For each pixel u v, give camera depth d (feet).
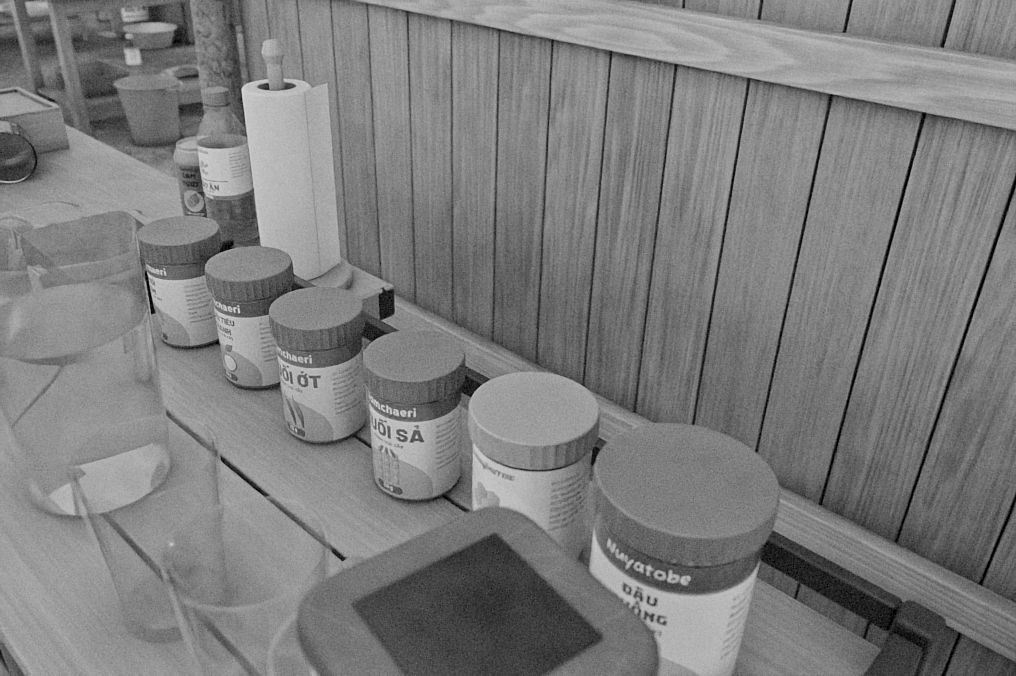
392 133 6.122
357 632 0.933
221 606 1.618
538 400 1.603
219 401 2.212
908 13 3.542
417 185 6.128
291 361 1.952
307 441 2.073
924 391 4.051
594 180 4.993
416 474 1.841
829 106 3.927
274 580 1.678
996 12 3.327
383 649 0.914
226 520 1.823
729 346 4.736
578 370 5.634
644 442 1.407
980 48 3.406
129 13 19.479
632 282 5.059
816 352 4.376
